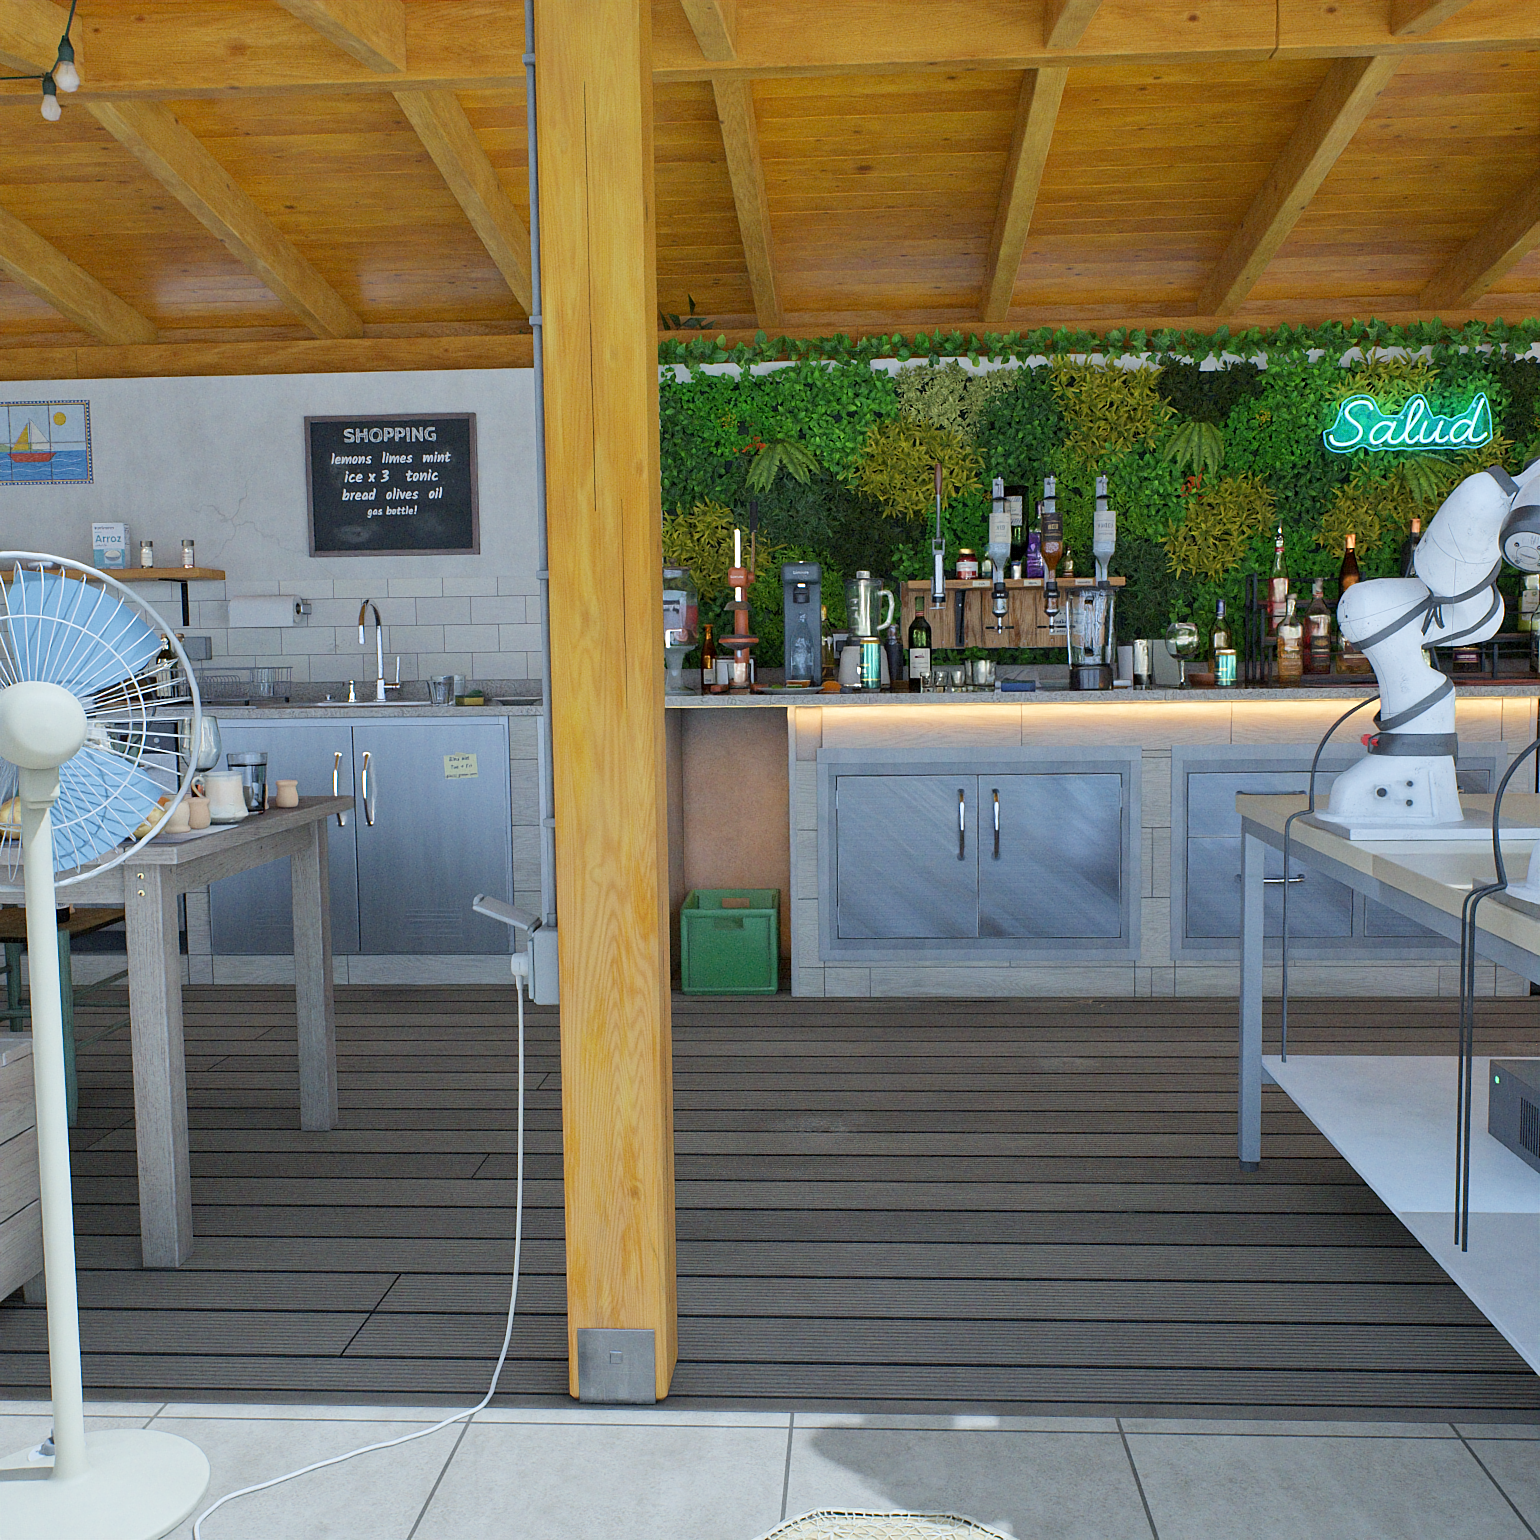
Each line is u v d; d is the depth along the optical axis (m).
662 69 3.680
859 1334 2.369
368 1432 2.091
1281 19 3.587
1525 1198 2.276
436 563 5.461
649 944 2.105
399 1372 2.265
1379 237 5.124
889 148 4.478
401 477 5.425
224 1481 1.972
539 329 2.106
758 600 5.341
